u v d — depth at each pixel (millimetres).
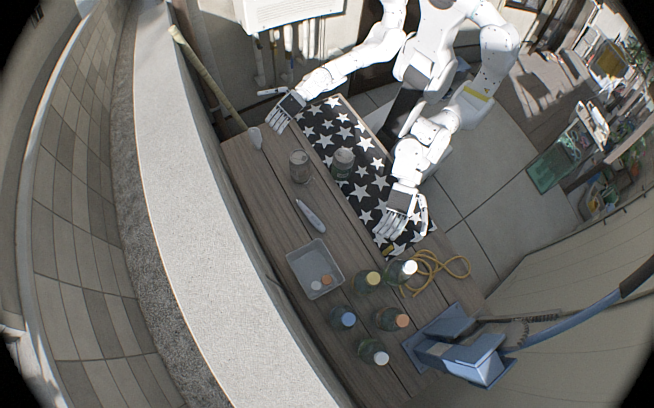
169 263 355
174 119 457
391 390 655
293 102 898
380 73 2063
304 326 748
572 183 1833
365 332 727
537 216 1832
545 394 384
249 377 303
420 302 767
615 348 258
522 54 2928
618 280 439
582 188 2021
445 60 818
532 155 2087
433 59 836
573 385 314
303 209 841
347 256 812
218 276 356
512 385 552
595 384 234
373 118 1580
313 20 1139
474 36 2077
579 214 1885
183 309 331
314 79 869
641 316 221
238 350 318
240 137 953
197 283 349
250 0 785
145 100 478
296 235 828
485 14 525
